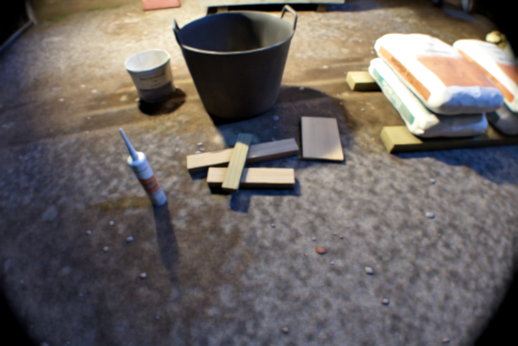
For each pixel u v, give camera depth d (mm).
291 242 732
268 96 1046
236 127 1068
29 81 1423
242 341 569
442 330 555
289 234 748
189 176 898
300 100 1187
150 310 613
